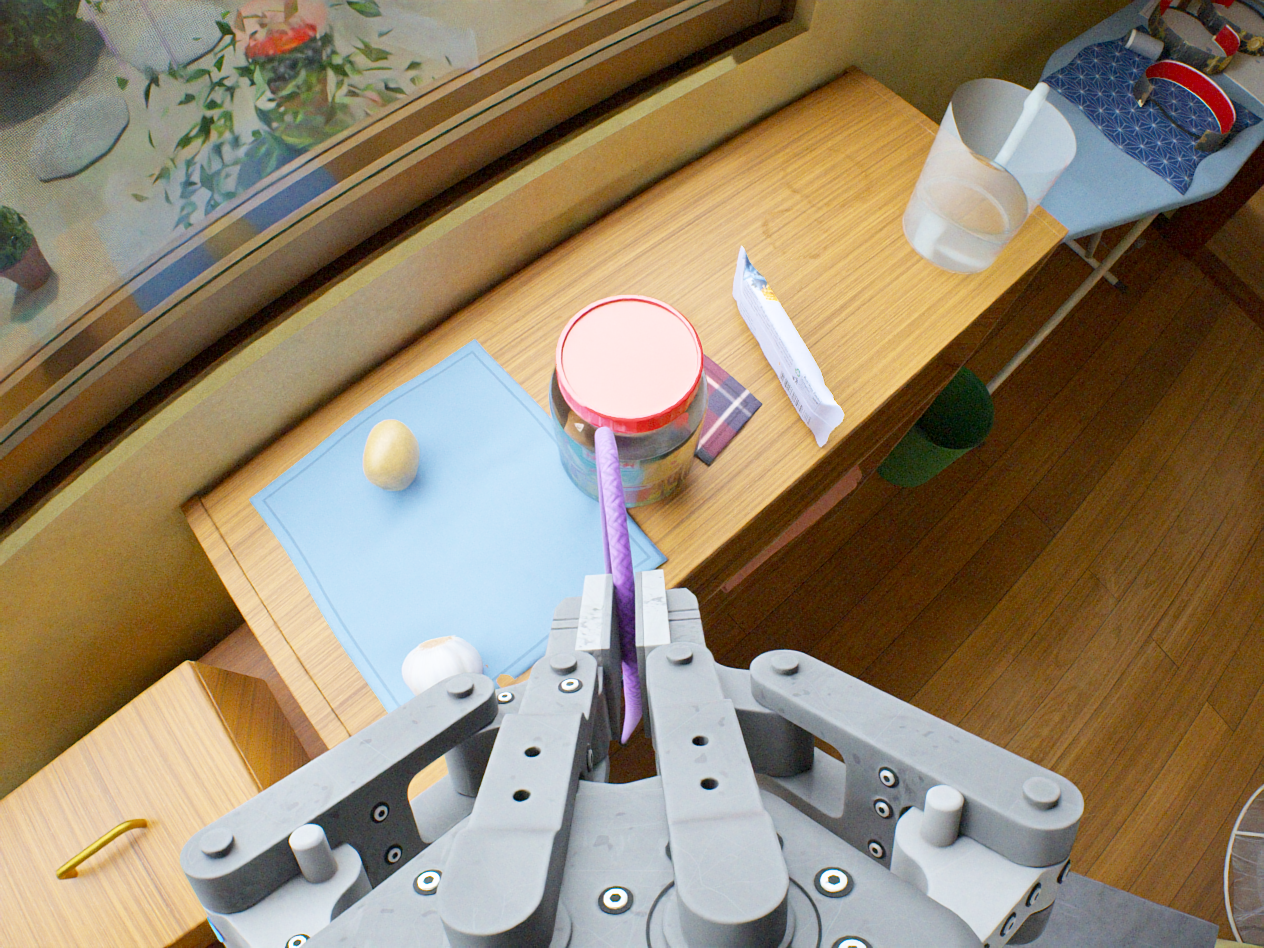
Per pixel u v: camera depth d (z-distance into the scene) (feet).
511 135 1.724
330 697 1.538
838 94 2.291
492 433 1.781
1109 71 3.063
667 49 1.850
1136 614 4.644
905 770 0.316
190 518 1.681
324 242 1.567
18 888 1.428
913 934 0.229
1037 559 4.783
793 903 0.250
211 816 1.540
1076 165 2.779
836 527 4.837
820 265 2.007
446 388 1.821
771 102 2.228
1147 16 3.321
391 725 0.374
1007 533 4.850
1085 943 1.856
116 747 1.583
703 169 2.131
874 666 4.496
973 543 4.817
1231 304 5.742
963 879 0.272
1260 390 5.401
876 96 2.297
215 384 1.528
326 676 1.555
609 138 1.837
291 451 1.755
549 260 1.986
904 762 0.315
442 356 1.864
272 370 1.614
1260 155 4.730
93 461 1.450
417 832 0.359
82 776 1.548
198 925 1.444
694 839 0.254
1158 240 5.972
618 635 0.551
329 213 1.522
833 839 0.282
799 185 2.120
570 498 1.720
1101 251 5.866
